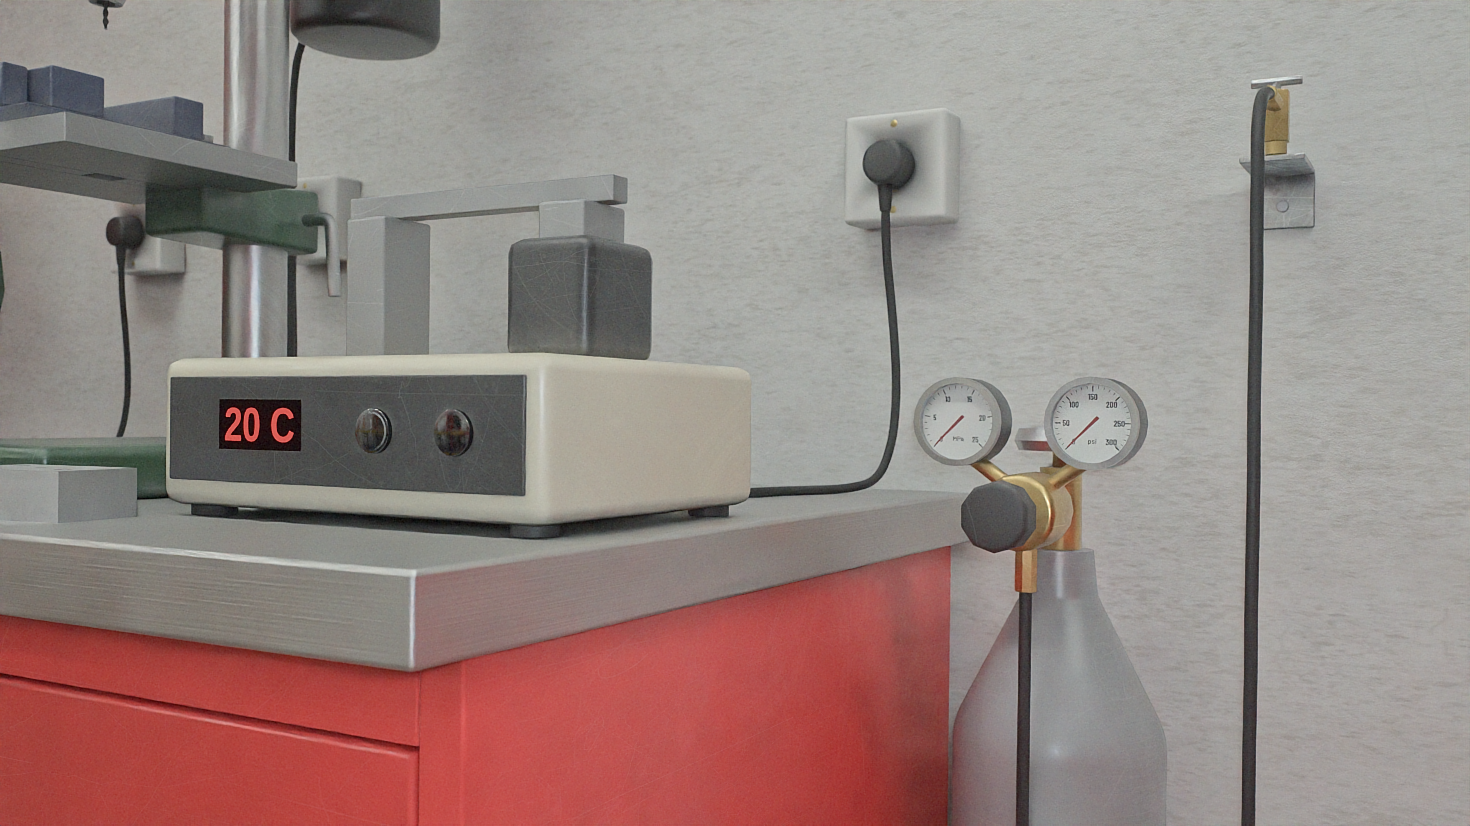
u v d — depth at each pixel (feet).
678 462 2.256
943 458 2.724
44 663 2.138
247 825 1.905
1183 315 3.096
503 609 1.723
